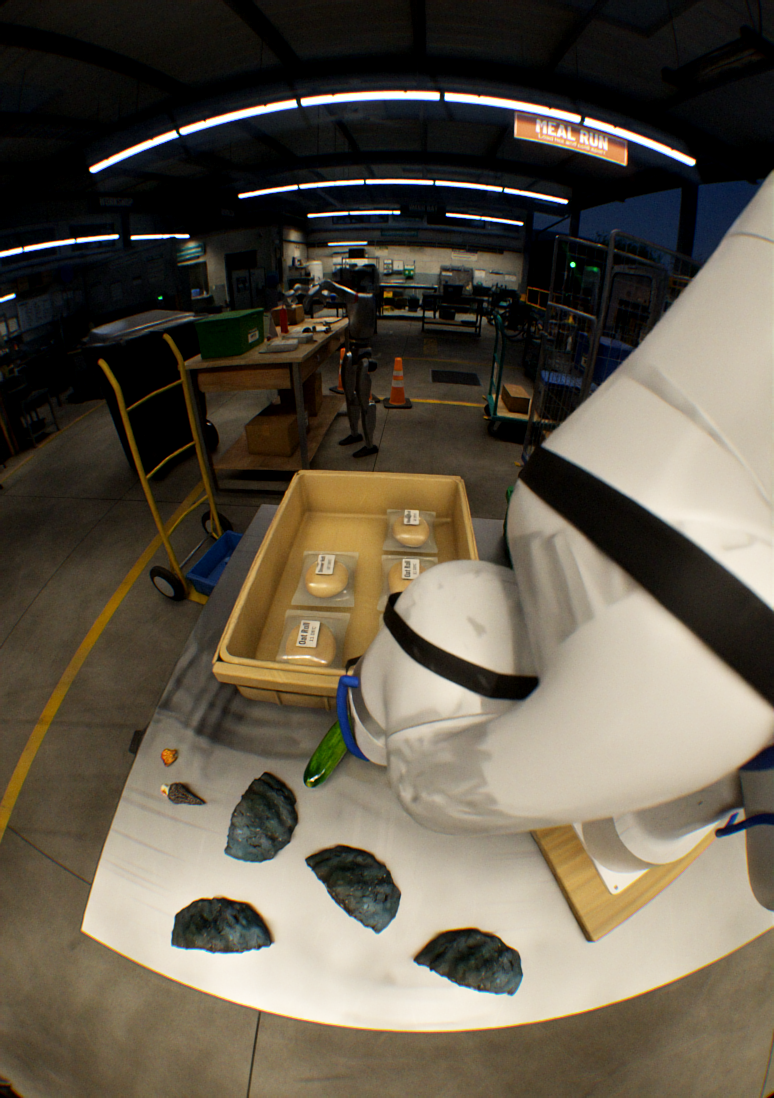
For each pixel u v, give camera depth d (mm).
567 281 6612
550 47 1398
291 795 349
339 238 9857
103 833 807
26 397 3013
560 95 1968
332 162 5509
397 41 1691
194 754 381
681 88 688
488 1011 161
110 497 2380
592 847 273
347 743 232
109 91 1439
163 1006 381
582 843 289
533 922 238
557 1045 321
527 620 109
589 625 76
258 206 9046
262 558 514
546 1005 156
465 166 5392
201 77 1886
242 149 4680
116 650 1414
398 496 707
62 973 324
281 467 2258
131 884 238
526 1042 356
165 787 328
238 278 6116
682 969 139
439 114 3773
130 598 1660
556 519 96
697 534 66
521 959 206
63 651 1360
